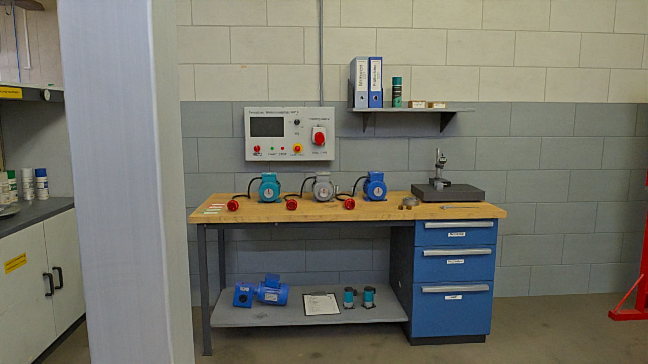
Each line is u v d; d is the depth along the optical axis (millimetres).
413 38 2923
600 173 3172
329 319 2578
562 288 3303
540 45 2988
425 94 2989
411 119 3011
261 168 2996
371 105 2680
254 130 2801
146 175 281
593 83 3057
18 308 2107
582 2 2959
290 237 3089
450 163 3081
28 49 13253
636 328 2767
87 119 273
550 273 3275
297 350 2543
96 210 283
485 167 3104
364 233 3122
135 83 272
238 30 2838
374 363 2408
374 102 2678
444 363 2403
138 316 296
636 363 2372
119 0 263
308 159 2856
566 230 3226
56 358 2434
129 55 269
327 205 2579
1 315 1980
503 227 3188
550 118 3077
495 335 2705
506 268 3243
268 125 2802
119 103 273
